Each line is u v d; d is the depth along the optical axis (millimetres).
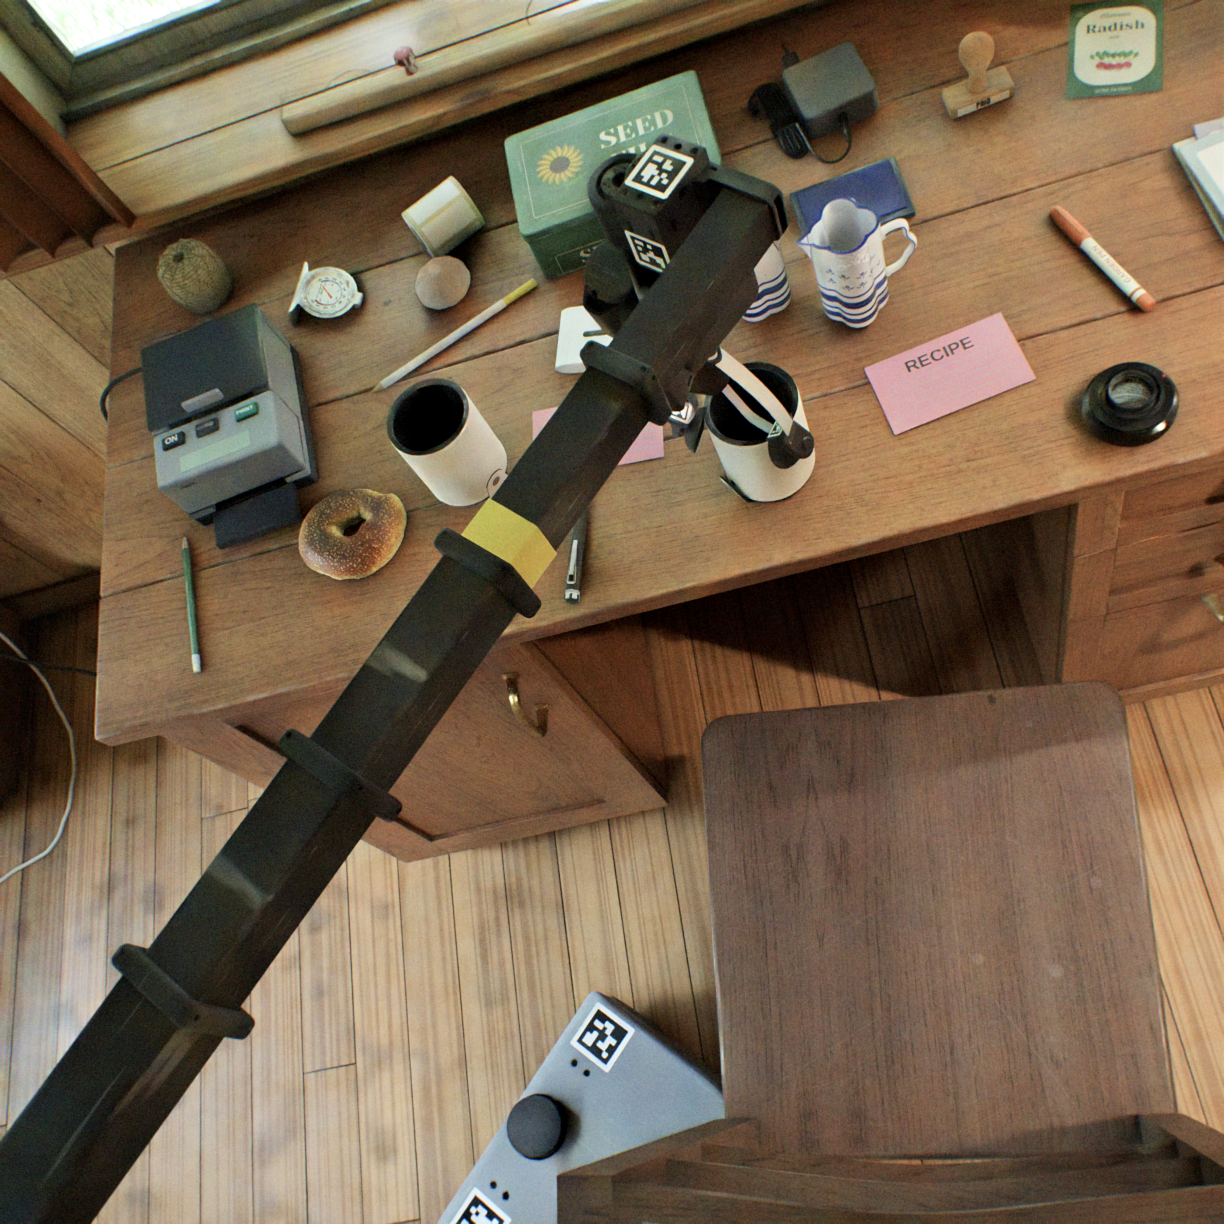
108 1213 1832
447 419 1208
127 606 1287
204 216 1517
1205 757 1645
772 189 714
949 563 1845
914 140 1229
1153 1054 1129
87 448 1891
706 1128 1080
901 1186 822
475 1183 1544
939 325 1143
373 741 650
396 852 1784
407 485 1244
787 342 1182
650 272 778
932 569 1849
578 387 701
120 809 2091
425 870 1895
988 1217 685
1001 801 1249
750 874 1292
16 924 2063
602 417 689
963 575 1832
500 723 1427
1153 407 1028
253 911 631
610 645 1624
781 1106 1200
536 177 1248
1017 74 1224
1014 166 1185
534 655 1268
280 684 1198
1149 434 1033
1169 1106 1110
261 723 1337
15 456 1885
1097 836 1212
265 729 1353
